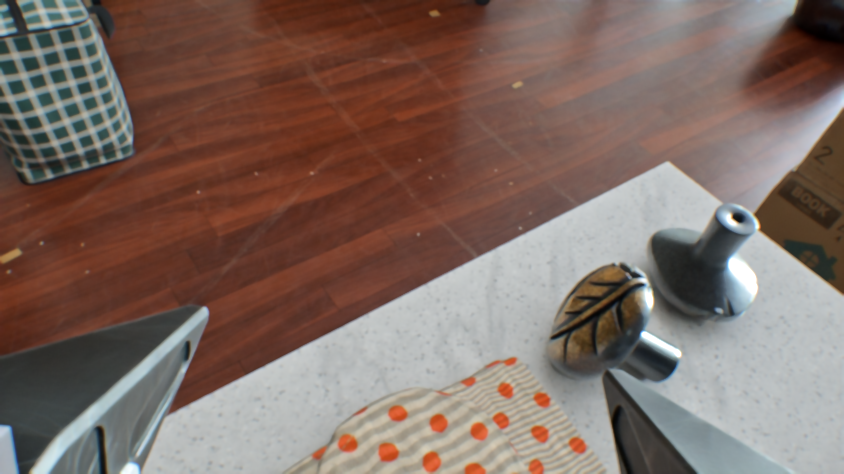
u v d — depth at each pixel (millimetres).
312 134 1733
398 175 1661
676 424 108
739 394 261
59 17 1298
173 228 1447
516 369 246
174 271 1365
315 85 1890
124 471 91
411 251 1486
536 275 293
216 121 1722
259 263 1408
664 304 290
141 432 99
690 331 281
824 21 2401
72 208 1452
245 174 1595
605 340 226
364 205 1571
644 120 1971
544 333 271
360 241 1488
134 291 1318
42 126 1375
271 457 221
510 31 2252
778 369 273
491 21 2285
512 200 1648
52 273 1325
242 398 234
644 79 2138
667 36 2367
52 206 1449
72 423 75
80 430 75
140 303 1300
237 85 1844
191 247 1416
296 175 1615
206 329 1277
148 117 1700
